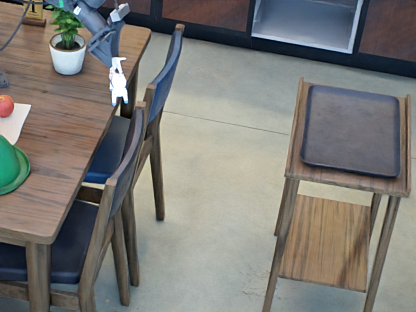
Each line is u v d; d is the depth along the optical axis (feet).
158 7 14.978
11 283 9.306
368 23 14.432
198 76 14.671
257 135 13.651
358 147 9.833
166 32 15.508
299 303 11.233
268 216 12.352
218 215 12.288
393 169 9.597
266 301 10.623
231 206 12.441
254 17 14.852
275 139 13.614
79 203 10.020
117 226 10.184
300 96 10.376
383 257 9.970
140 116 9.129
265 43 15.265
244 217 12.299
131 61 10.434
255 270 11.587
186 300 11.123
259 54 15.287
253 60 15.139
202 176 12.857
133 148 8.748
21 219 8.395
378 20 14.369
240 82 14.639
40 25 10.805
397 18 14.287
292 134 9.835
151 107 9.688
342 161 9.634
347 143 9.870
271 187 12.799
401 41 14.506
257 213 12.379
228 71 14.843
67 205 8.587
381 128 10.118
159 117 11.108
